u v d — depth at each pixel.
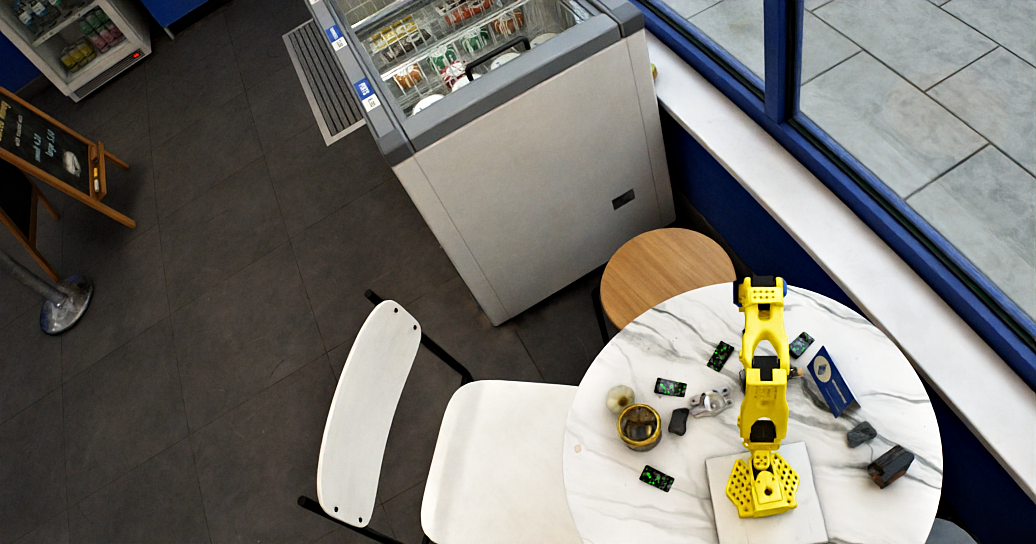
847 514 0.928
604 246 2.026
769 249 1.703
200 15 3.968
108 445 2.342
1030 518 1.131
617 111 1.650
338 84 3.108
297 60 3.335
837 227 1.394
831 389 1.008
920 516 0.895
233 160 3.039
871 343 1.052
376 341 1.293
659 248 1.604
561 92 1.529
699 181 1.915
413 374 2.147
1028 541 1.173
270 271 2.573
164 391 2.403
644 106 1.678
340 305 2.382
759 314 0.912
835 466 0.969
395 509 1.917
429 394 2.093
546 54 1.462
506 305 2.016
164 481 2.186
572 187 1.777
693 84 1.728
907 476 0.929
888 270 1.309
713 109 1.663
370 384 1.282
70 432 2.432
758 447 0.923
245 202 2.845
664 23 1.813
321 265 2.512
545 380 2.012
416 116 1.467
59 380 2.606
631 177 1.854
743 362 0.855
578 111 1.594
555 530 1.318
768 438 0.895
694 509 0.997
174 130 3.350
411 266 2.386
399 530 1.879
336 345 2.292
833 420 1.007
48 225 3.260
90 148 3.073
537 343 2.086
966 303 1.180
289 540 1.949
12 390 2.664
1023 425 1.077
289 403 2.218
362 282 2.410
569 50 1.453
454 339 2.175
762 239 1.712
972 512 1.342
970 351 1.174
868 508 0.923
